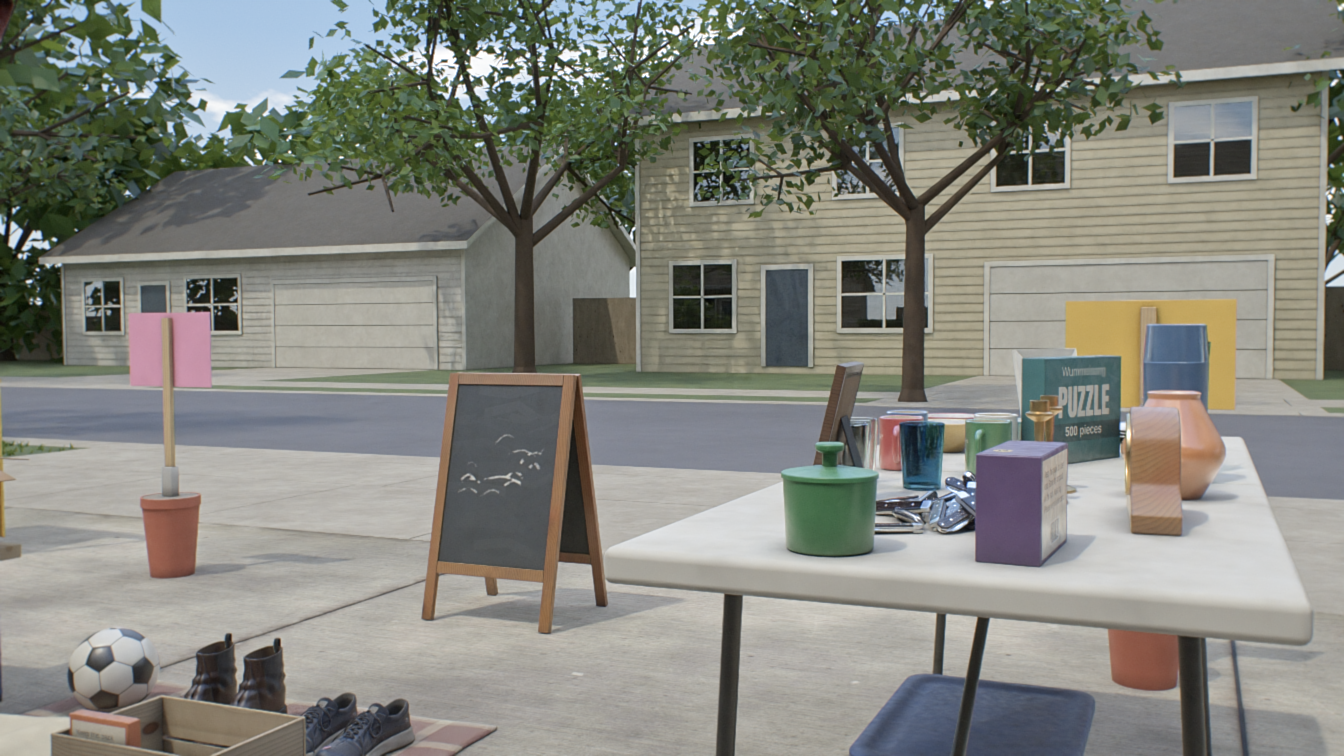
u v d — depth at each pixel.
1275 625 1.129
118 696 3.023
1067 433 2.230
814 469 1.374
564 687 3.317
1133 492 1.519
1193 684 1.298
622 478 7.891
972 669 1.608
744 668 3.492
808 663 3.541
